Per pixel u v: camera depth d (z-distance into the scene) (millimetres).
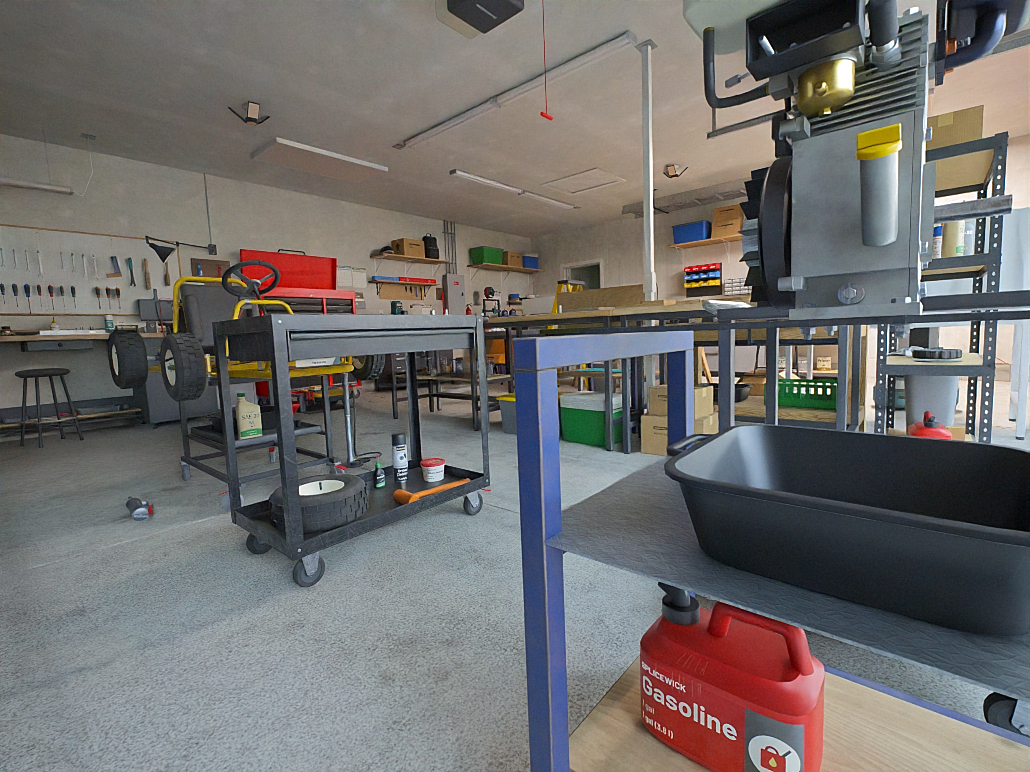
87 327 4627
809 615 418
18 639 1295
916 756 646
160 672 1141
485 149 4951
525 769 849
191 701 1044
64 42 2964
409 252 7059
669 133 4732
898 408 4084
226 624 1326
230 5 2699
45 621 1377
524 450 594
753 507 465
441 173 5627
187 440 2677
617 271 8494
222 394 1675
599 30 3059
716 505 490
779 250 530
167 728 972
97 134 4247
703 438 693
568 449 3130
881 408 2239
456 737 922
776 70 482
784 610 426
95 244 4633
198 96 3670
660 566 514
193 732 960
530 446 587
